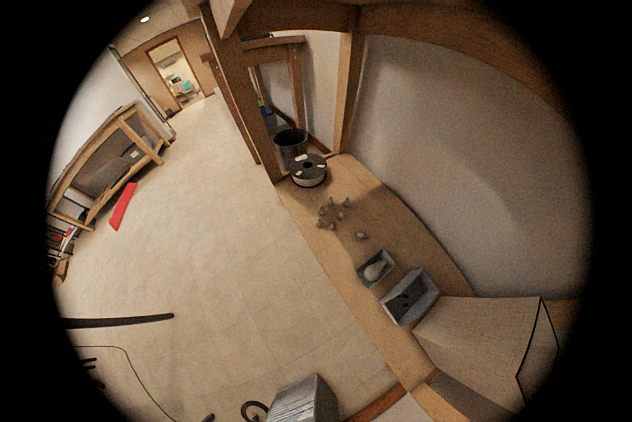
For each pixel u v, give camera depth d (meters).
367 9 0.155
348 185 0.624
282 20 0.162
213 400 0.321
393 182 0.615
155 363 0.343
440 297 0.381
